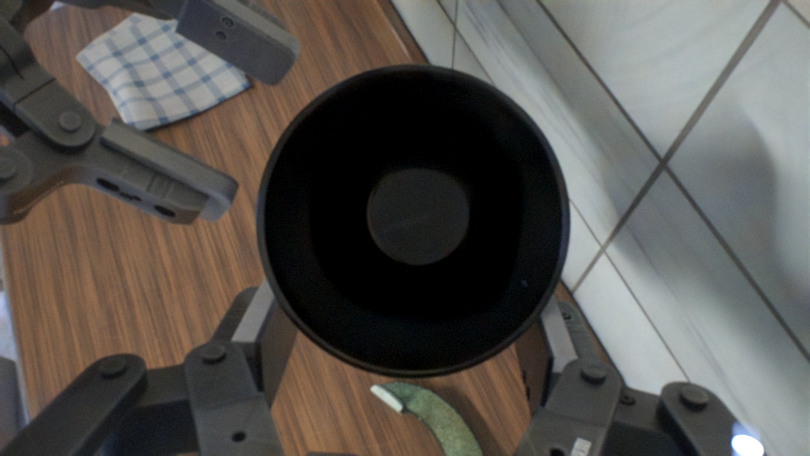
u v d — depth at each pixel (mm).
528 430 97
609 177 316
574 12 284
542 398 131
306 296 154
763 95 198
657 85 248
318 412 454
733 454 100
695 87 227
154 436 116
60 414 102
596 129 308
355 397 458
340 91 136
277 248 146
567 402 111
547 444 94
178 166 157
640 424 113
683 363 320
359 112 166
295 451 442
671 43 230
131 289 502
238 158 556
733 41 200
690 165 249
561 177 134
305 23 628
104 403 106
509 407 452
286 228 157
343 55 608
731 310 261
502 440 442
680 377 329
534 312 136
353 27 624
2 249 522
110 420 104
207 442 91
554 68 324
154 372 122
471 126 184
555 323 138
